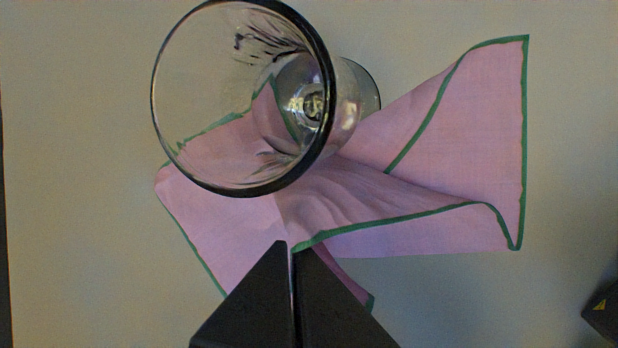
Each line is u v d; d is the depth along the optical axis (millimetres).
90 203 383
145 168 362
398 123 276
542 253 277
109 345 394
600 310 243
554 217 273
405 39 288
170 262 364
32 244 410
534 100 269
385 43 293
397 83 293
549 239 275
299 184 206
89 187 382
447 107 284
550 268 277
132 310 382
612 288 250
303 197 188
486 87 276
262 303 127
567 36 260
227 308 123
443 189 290
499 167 278
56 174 392
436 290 300
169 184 334
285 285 136
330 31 303
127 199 371
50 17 375
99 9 359
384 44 293
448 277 297
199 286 358
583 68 259
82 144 379
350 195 197
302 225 163
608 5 252
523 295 283
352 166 249
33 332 423
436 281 299
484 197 283
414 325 307
